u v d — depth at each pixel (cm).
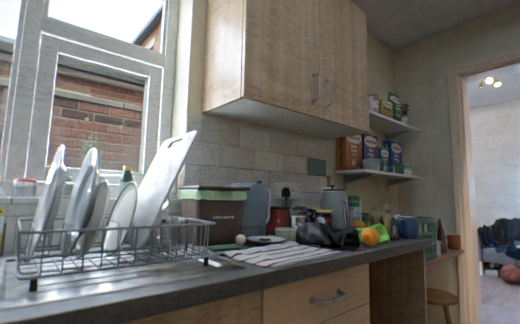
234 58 115.0
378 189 226.7
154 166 93.0
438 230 189.0
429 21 218.0
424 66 239.6
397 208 244.5
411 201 238.1
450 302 184.1
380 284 150.1
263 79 115.3
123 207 82.9
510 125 480.0
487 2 194.8
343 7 157.2
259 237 118.8
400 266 143.3
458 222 209.9
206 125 132.2
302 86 130.1
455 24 220.8
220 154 136.1
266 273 70.2
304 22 134.7
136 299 51.0
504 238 448.2
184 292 56.7
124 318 49.5
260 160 151.0
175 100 137.6
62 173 65.1
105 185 76.9
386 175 197.9
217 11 129.1
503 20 201.2
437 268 219.1
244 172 143.9
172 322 58.0
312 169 176.8
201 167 129.0
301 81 129.9
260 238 115.9
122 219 80.0
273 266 74.2
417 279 136.8
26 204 89.2
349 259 92.2
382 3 199.2
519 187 464.3
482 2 195.0
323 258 87.6
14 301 47.1
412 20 217.4
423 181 232.5
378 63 242.9
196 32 133.5
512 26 197.0
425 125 235.1
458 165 213.9
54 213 62.0
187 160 125.0
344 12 157.5
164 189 77.0
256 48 114.3
